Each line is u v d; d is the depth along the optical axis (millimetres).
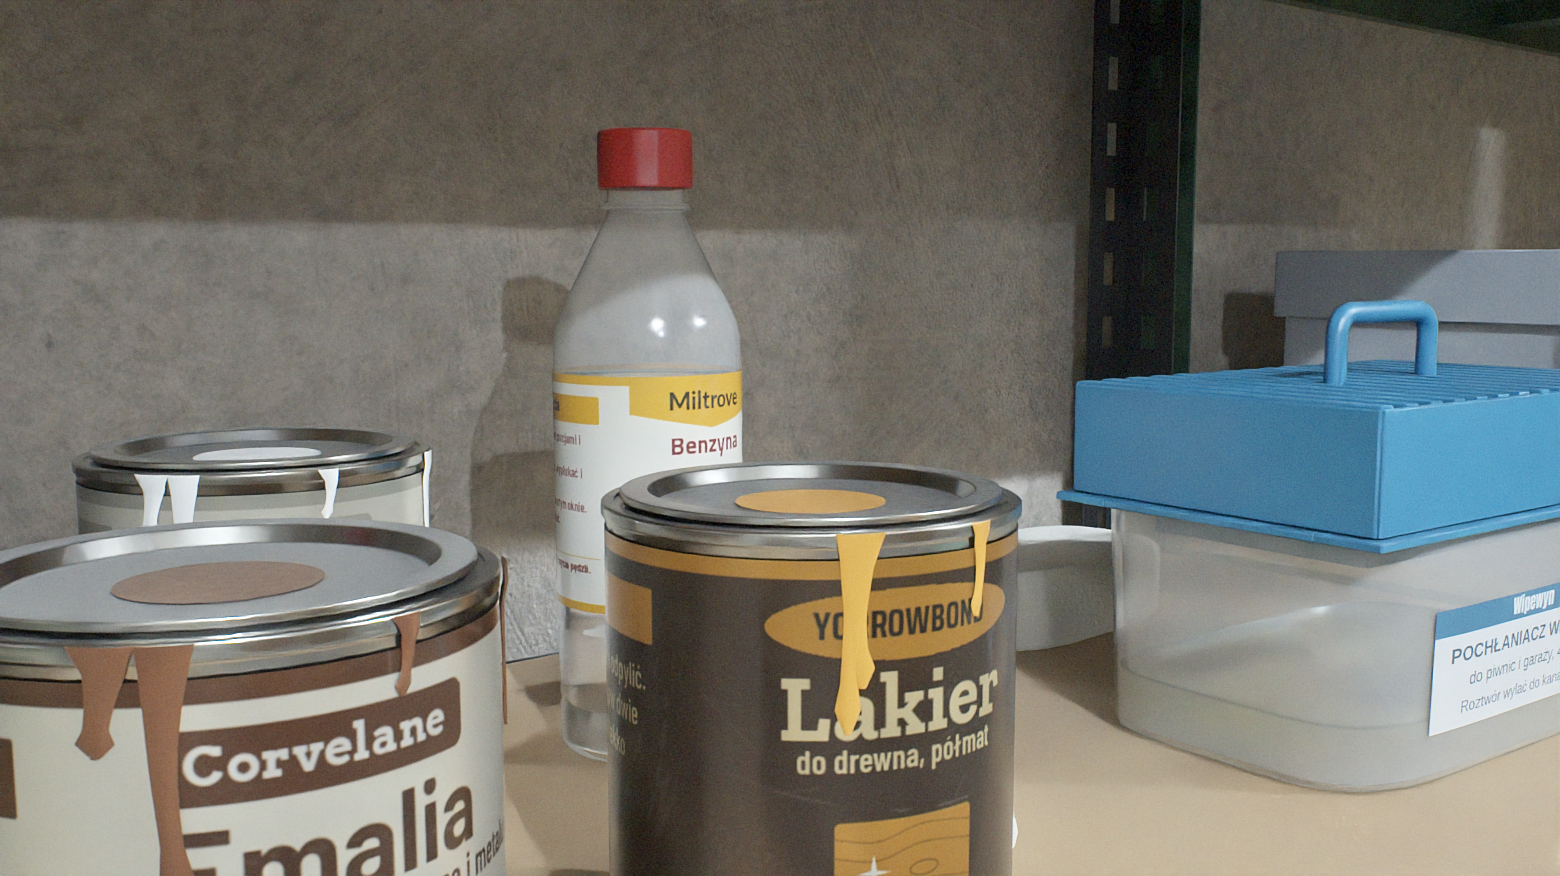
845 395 804
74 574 275
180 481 392
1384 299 856
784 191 764
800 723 313
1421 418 464
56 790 222
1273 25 1025
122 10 554
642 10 699
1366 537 459
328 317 616
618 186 507
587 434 503
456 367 655
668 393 498
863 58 789
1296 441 476
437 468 654
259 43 587
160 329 574
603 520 504
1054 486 922
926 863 323
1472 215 1231
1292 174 1057
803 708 312
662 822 329
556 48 672
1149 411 523
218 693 223
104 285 559
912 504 353
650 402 497
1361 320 544
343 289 619
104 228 557
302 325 609
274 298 601
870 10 789
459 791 255
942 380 850
